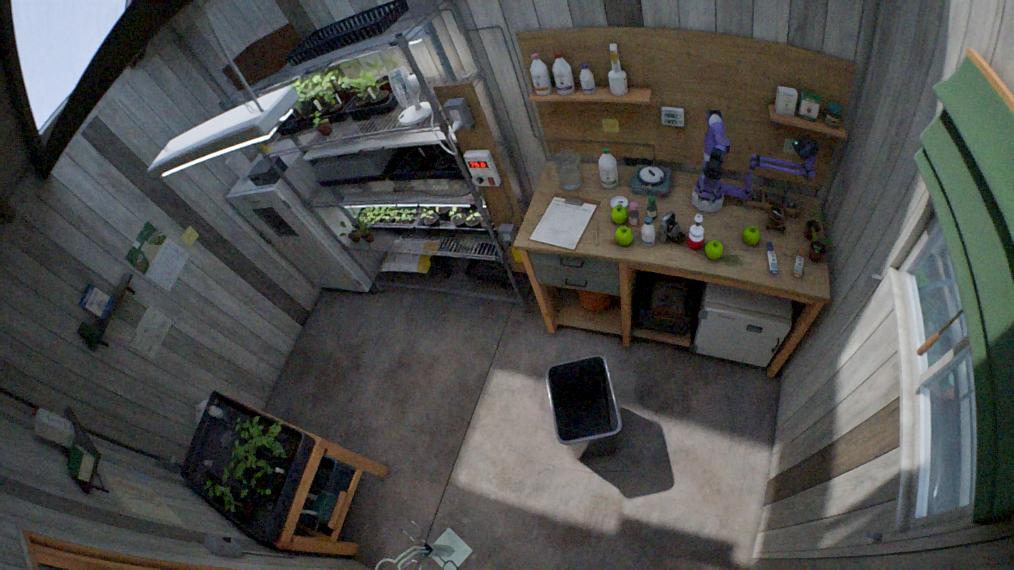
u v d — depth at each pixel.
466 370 2.698
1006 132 0.234
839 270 1.326
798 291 1.371
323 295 3.416
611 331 2.379
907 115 0.652
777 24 0.911
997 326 0.336
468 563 2.205
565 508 2.180
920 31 0.430
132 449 2.061
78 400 1.680
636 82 1.419
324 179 2.249
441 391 2.691
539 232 1.836
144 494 1.492
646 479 2.111
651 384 2.306
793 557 1.251
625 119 1.620
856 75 0.894
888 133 0.797
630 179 1.821
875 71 0.780
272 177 2.091
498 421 2.496
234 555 1.439
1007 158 0.250
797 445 1.568
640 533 2.009
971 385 1.163
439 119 1.441
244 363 2.850
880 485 0.787
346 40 1.248
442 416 2.618
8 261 1.112
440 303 2.980
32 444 1.038
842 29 0.771
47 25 0.543
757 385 2.104
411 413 2.692
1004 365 0.314
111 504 1.147
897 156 0.766
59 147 0.875
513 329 2.717
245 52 1.515
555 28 1.318
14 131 0.767
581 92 1.511
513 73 1.599
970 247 0.405
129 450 2.022
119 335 1.887
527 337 2.664
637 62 1.327
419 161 1.994
